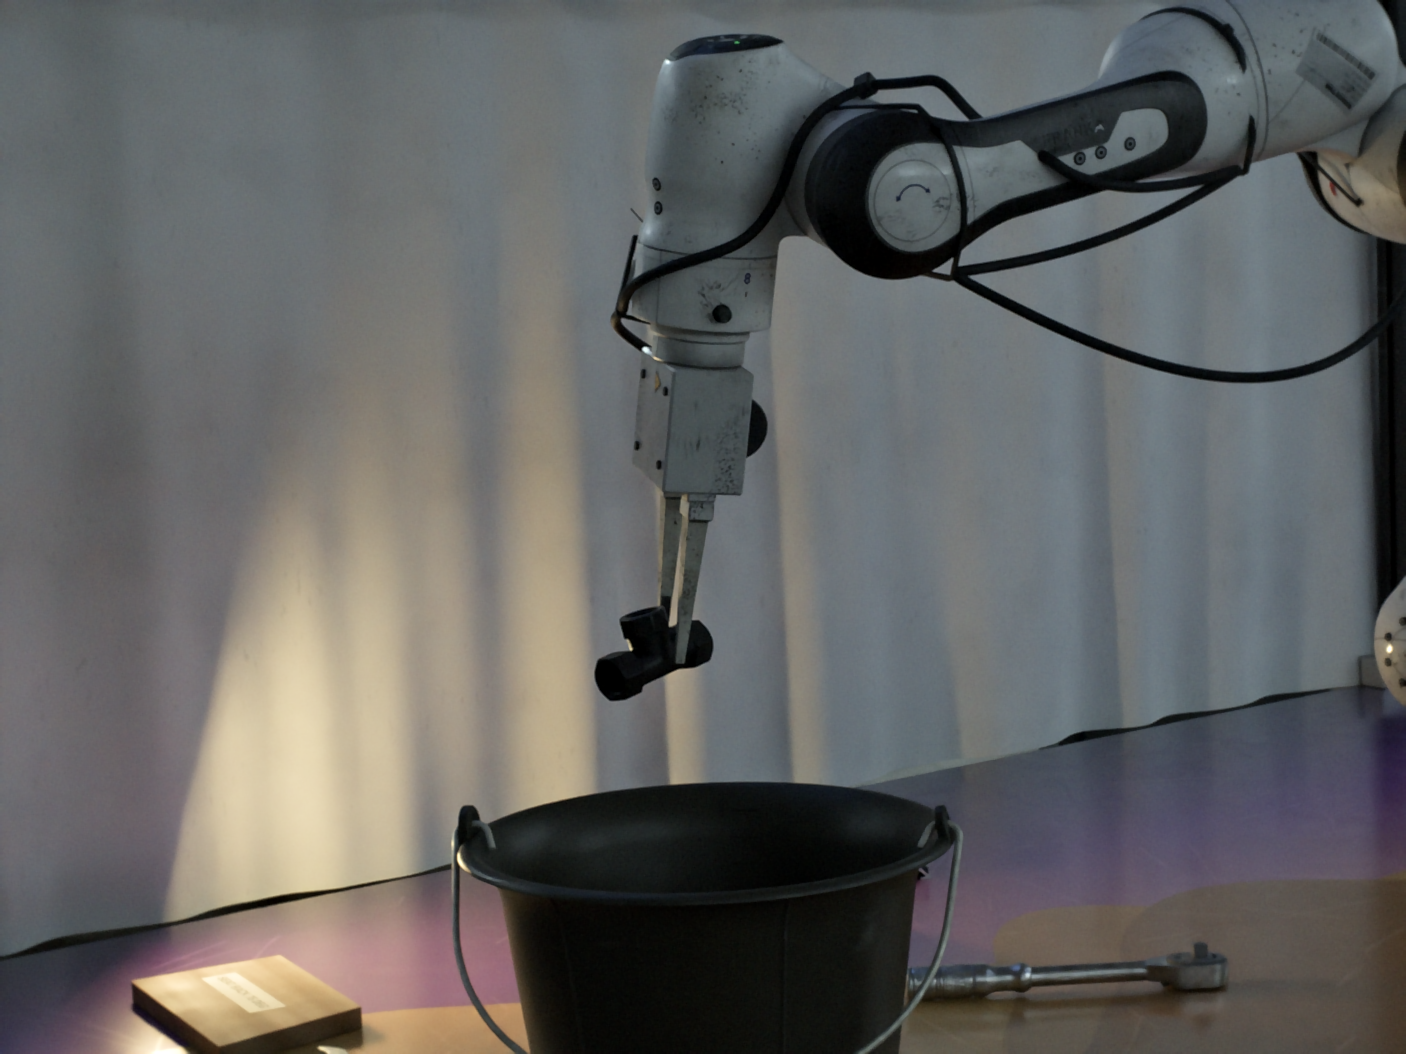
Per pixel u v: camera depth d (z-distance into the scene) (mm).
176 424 2737
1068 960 2520
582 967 1896
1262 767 3217
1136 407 3413
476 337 2916
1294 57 1920
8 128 2632
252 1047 2341
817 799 2117
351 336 2843
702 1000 1874
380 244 2848
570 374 2970
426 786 2919
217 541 2776
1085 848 2898
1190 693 3522
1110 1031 2322
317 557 2836
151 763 2749
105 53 2670
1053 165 1828
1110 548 3425
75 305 2684
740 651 3130
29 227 2654
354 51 2819
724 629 3107
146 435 2718
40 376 2673
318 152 2814
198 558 2766
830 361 3166
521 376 2954
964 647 3308
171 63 2707
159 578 2736
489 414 2935
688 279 1869
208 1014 2405
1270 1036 2292
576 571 2986
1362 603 3638
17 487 2665
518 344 2950
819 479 3166
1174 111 1868
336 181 2825
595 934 1883
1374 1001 2370
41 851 2712
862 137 1801
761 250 1879
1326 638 3624
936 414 3264
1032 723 3356
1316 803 3042
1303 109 1931
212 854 2805
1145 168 1868
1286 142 1948
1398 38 3541
